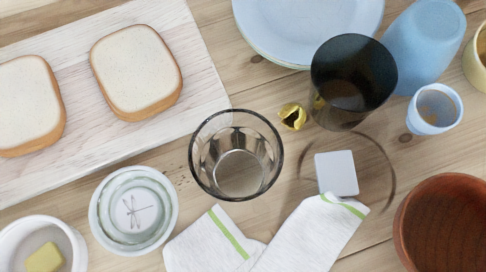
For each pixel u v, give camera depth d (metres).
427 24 0.474
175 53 0.570
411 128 0.551
